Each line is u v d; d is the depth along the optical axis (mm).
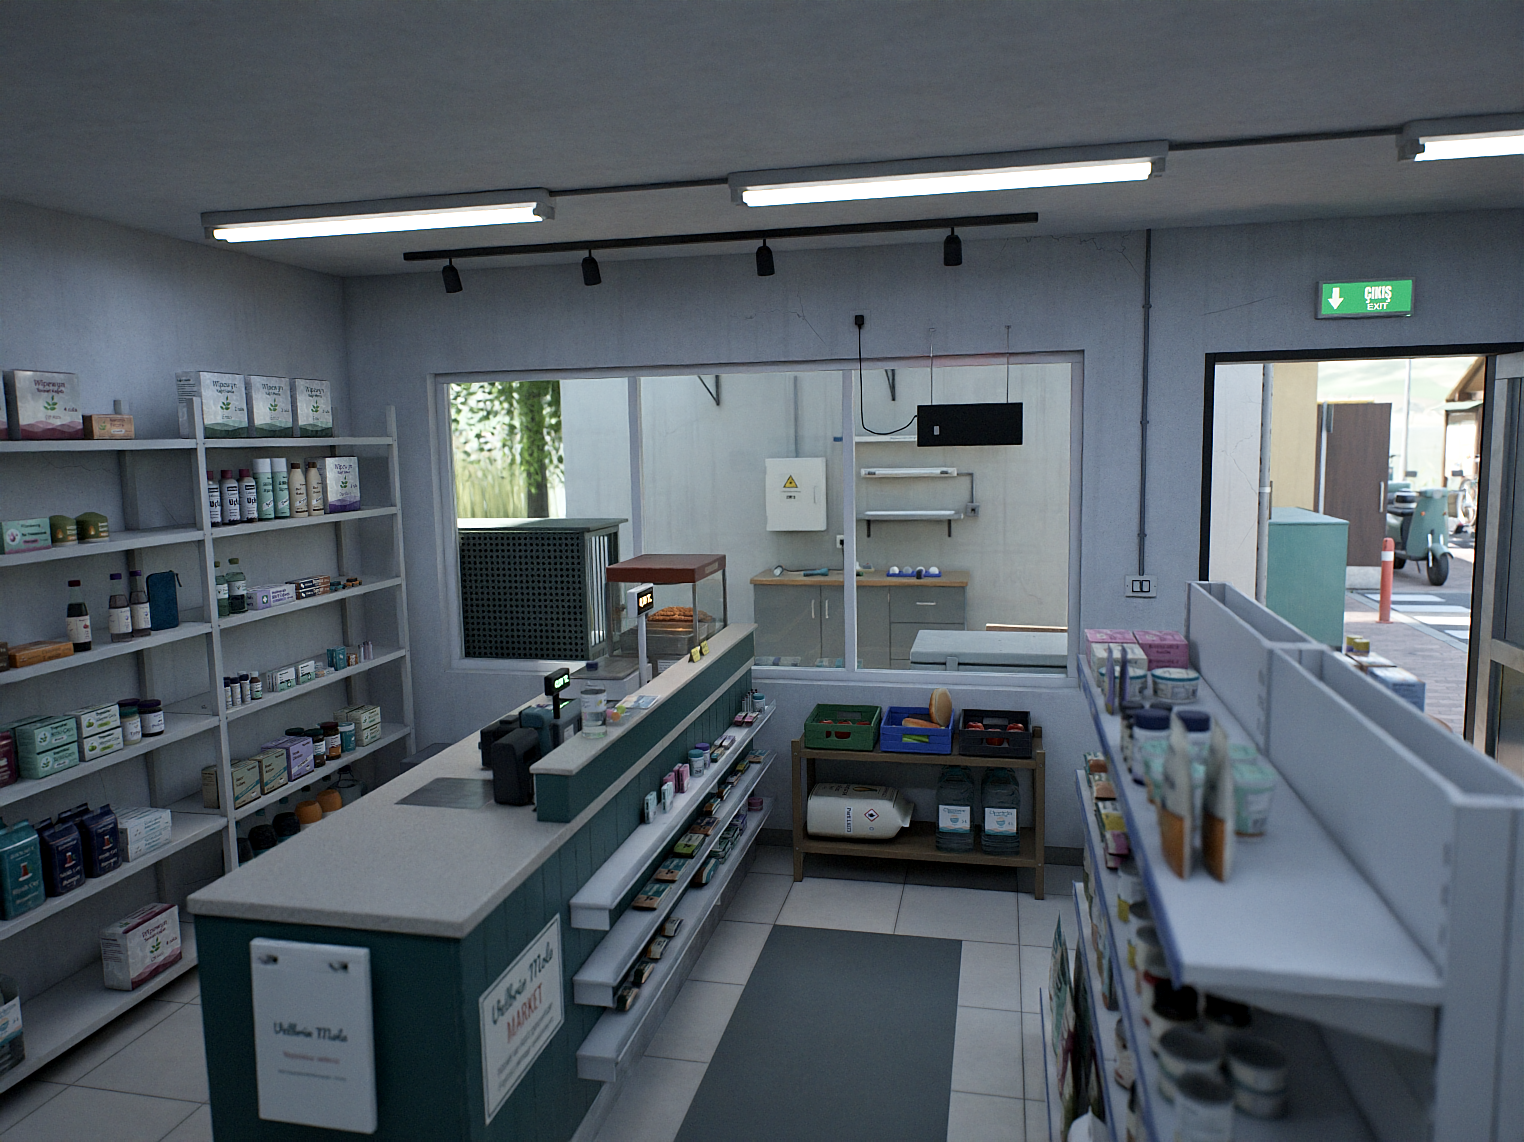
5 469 3229
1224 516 6880
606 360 4641
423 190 3228
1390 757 1438
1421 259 3911
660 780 3307
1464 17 2013
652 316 4573
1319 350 4021
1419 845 1337
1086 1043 2671
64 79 2197
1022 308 4237
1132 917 1948
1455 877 1217
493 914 2219
